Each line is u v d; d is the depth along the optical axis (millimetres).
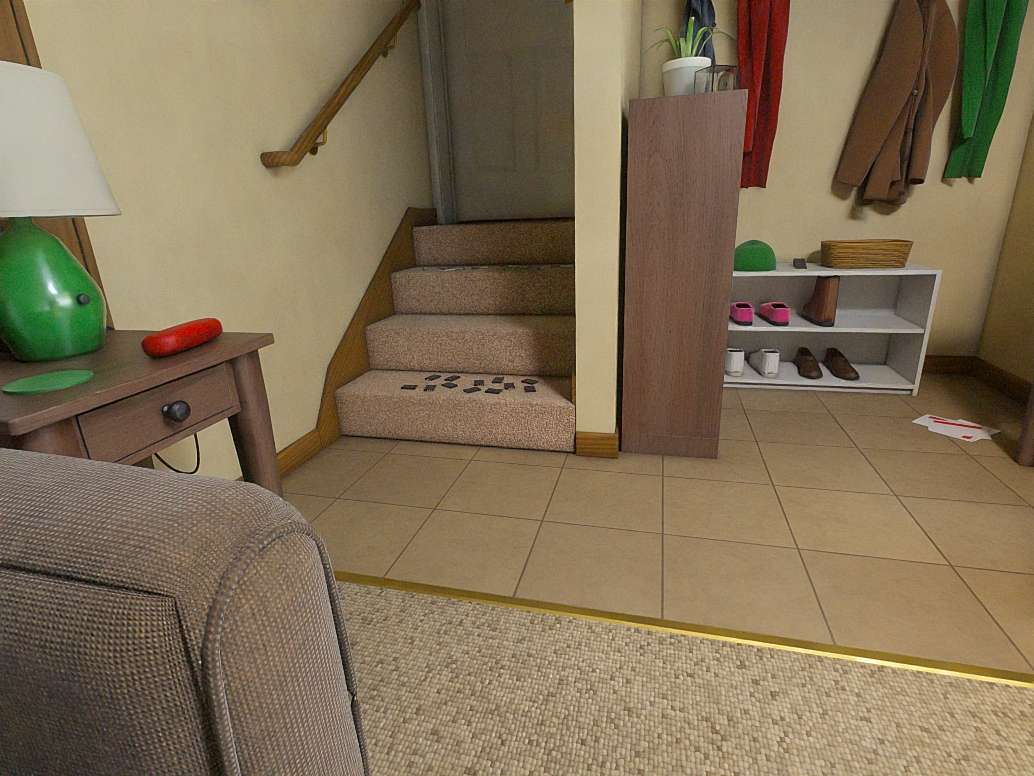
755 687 894
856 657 940
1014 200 2126
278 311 1652
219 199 1415
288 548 379
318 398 1867
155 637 313
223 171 1424
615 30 1364
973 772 749
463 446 1859
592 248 1546
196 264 1354
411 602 1124
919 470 1567
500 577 1188
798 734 813
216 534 349
